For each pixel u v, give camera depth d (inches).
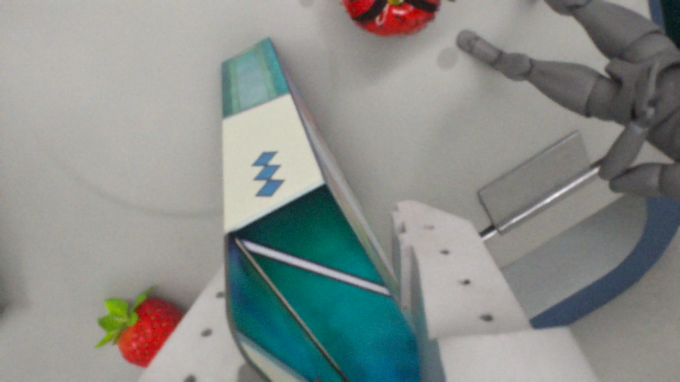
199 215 8.77
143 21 6.94
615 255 13.22
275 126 4.61
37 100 7.17
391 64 8.11
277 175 3.84
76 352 9.75
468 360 2.28
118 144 7.78
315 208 3.56
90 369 10.06
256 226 3.53
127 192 8.23
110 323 8.88
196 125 7.90
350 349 4.44
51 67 6.98
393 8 6.32
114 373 10.27
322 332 4.24
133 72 7.27
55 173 7.79
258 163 4.16
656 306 13.07
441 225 4.10
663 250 13.10
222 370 2.87
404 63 8.15
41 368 9.77
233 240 3.59
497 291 3.24
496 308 3.09
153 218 8.59
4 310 8.88
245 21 7.25
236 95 5.85
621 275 13.25
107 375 10.25
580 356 2.25
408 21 6.36
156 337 8.59
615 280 13.30
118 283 9.13
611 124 9.78
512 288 14.37
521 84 8.85
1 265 8.40
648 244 12.83
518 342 2.35
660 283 13.45
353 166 8.95
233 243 3.52
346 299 4.10
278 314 3.69
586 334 13.54
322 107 8.23
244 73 6.42
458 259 3.62
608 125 9.78
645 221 12.43
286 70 7.42
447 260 3.62
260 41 7.35
